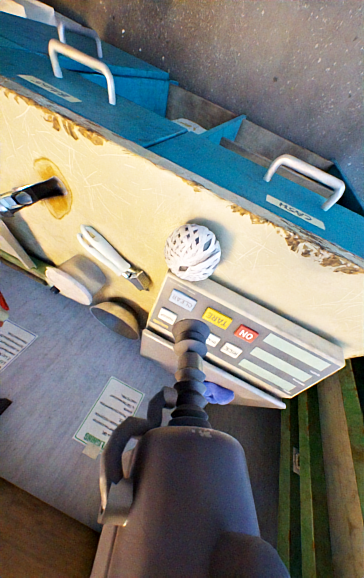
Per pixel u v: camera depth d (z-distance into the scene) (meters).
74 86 0.251
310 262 0.187
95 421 0.453
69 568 0.270
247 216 0.178
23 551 0.260
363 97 0.550
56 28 0.505
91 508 0.376
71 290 0.384
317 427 0.364
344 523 0.299
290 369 0.259
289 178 0.479
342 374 0.347
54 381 0.477
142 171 0.188
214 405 0.551
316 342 0.241
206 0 0.535
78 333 0.560
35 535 0.290
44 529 0.307
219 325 0.251
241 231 0.193
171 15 0.581
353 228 0.235
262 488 0.470
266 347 0.252
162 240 0.252
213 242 0.181
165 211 0.213
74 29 0.364
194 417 0.060
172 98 0.664
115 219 0.259
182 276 0.205
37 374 0.476
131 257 0.315
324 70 0.542
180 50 0.628
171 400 0.066
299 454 0.352
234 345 0.265
